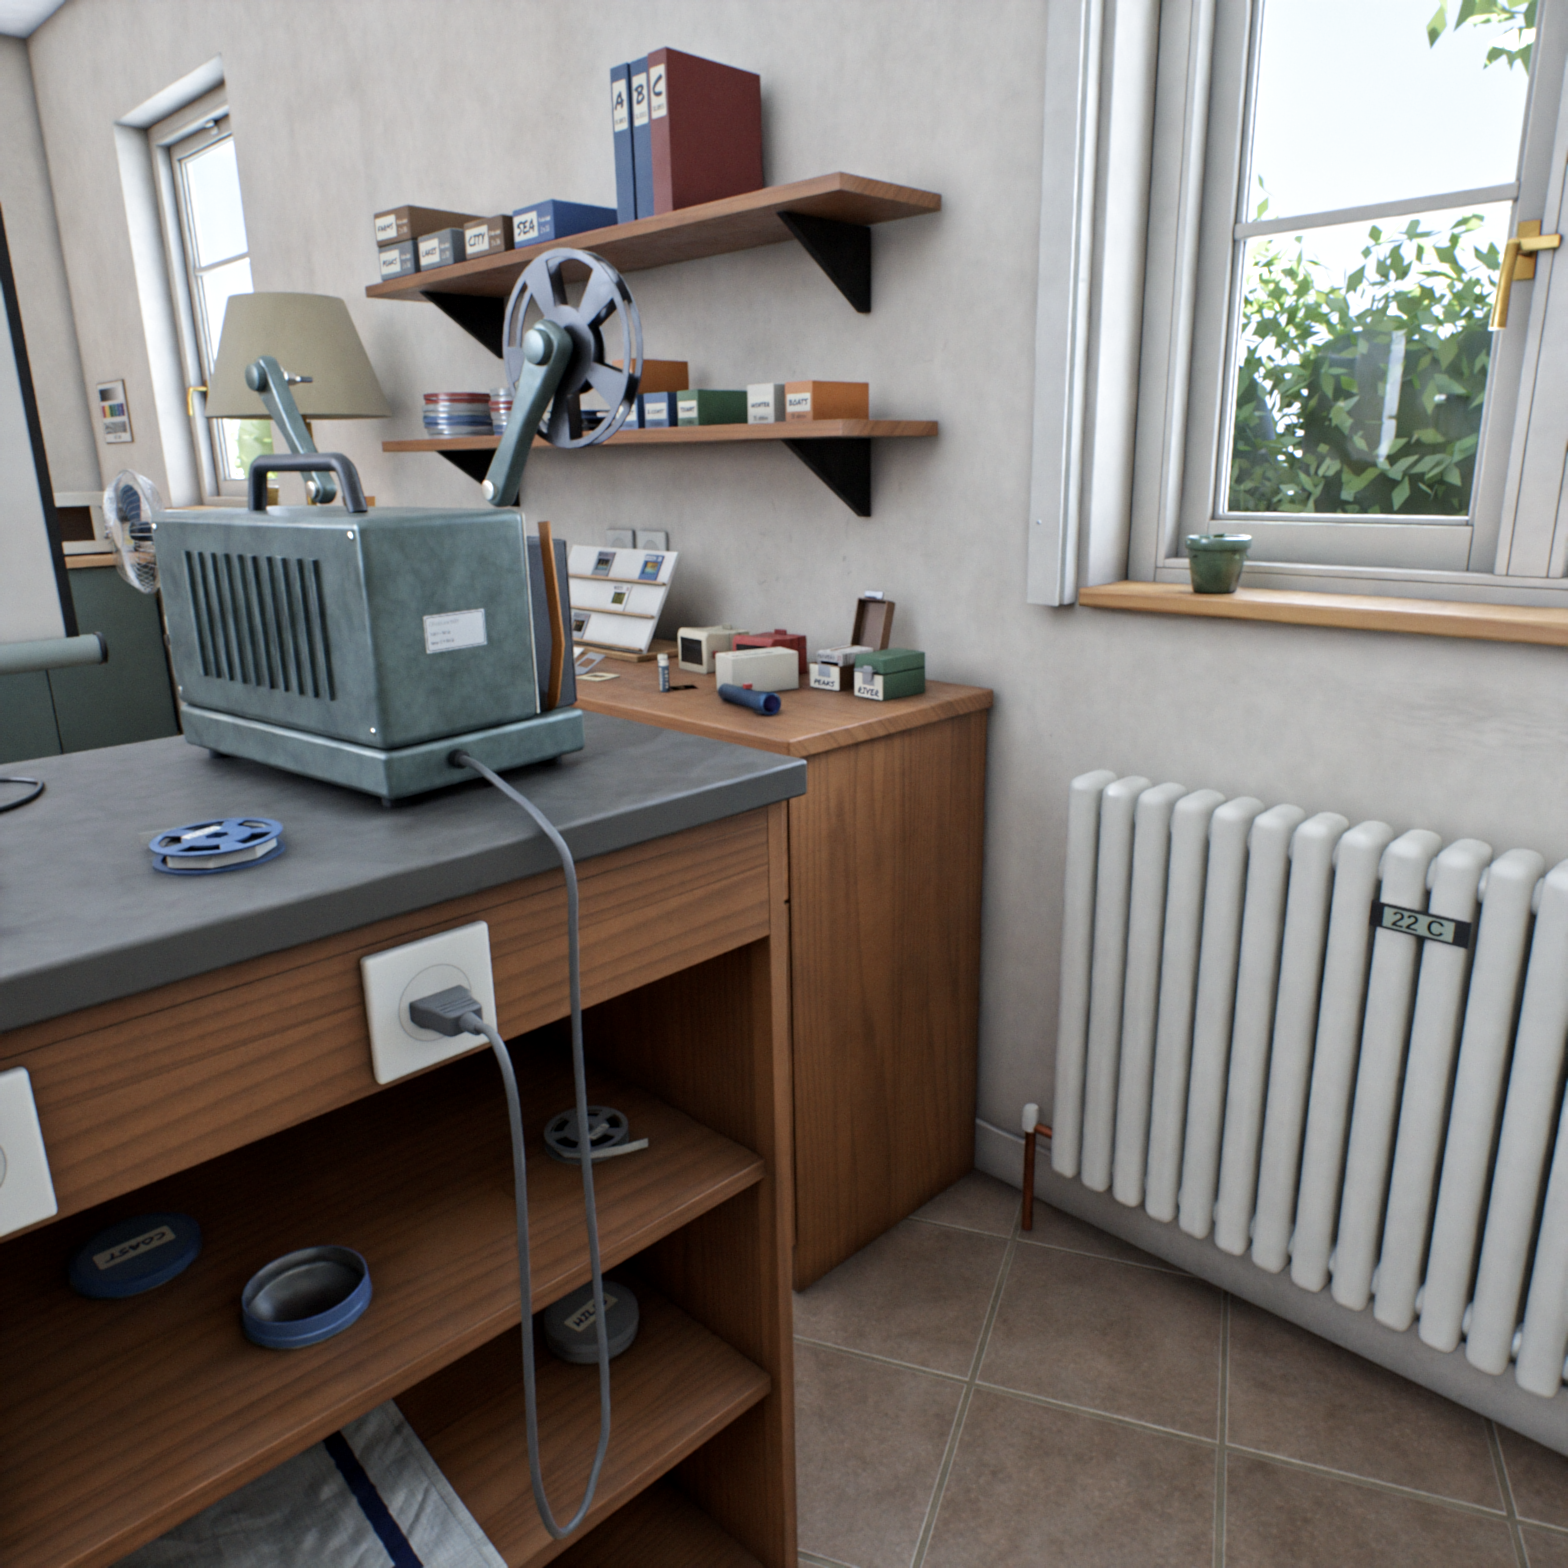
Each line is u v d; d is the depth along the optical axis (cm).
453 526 81.0
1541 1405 139.8
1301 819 139.6
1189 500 163.4
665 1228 96.1
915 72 163.9
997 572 171.3
